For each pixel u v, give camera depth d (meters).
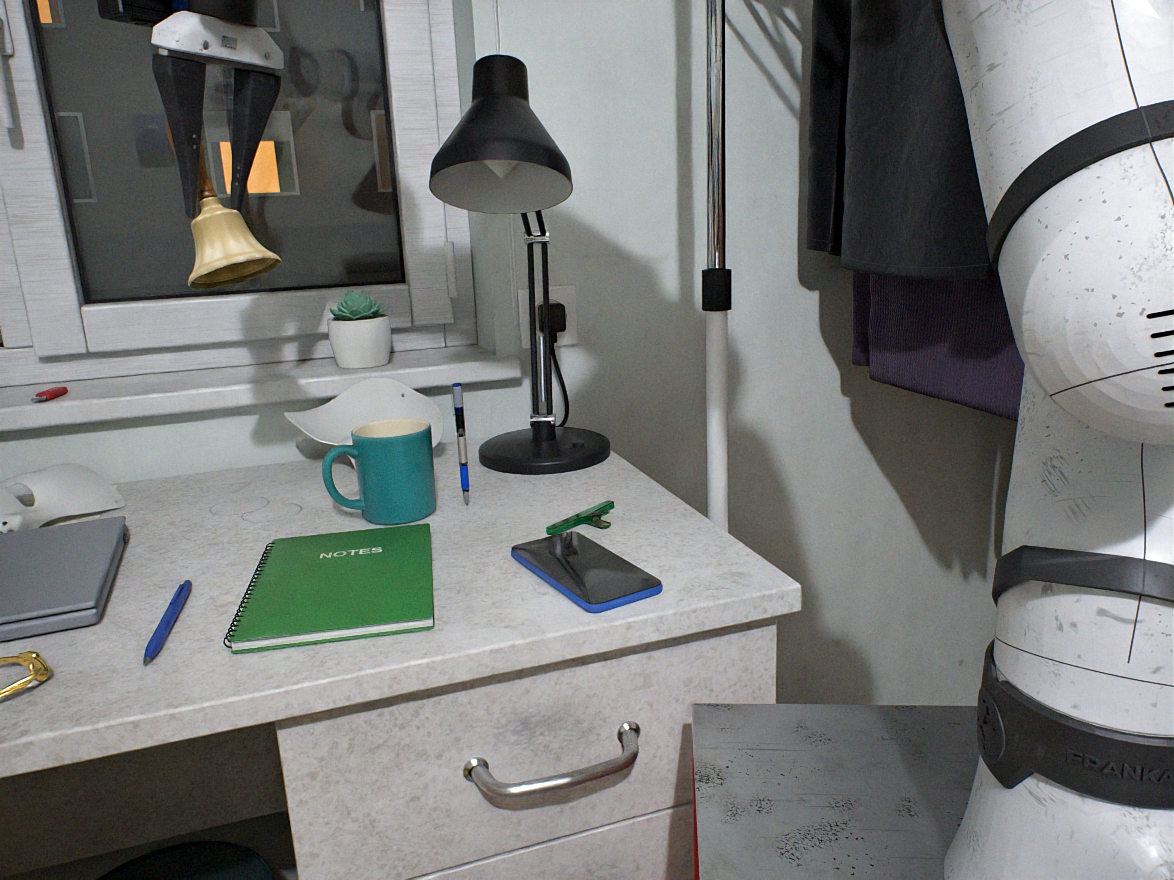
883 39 1.055
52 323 1.124
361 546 0.810
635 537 0.836
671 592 0.715
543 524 0.880
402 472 0.879
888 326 1.223
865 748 0.614
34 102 1.065
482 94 0.811
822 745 0.620
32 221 1.092
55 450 1.070
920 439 1.503
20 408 1.022
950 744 0.615
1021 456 0.447
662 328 1.298
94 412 1.048
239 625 0.662
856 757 0.605
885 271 1.088
